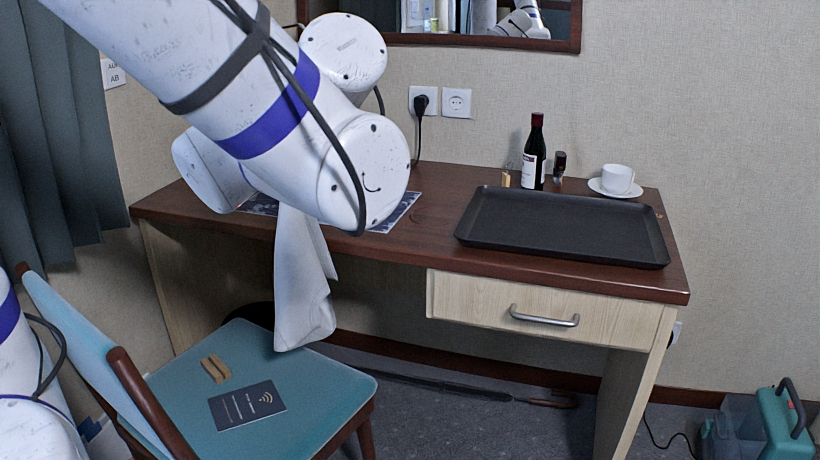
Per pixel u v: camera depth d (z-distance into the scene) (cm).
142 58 26.7
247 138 33.9
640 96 118.4
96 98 91.6
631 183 123.6
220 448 84.3
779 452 99.4
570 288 87.1
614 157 127.4
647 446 136.6
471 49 128.0
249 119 32.7
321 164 37.4
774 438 101.9
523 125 132.2
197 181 48.4
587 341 92.0
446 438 145.9
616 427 108.1
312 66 35.8
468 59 129.5
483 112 134.3
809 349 127.0
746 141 112.4
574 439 142.7
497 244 92.3
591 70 120.1
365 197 40.7
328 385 101.8
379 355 182.5
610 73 118.7
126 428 88.2
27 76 72.9
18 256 79.2
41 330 97.1
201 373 103.3
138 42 25.7
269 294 184.3
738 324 133.1
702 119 114.8
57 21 76.2
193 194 123.4
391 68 137.3
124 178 120.3
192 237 139.1
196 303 143.9
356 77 50.8
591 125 126.1
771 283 124.3
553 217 107.4
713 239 126.3
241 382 101.5
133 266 127.5
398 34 130.1
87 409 111.7
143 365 133.8
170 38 26.3
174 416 90.6
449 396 162.8
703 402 147.2
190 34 26.9
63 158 87.8
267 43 30.0
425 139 143.1
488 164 140.1
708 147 117.1
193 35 27.0
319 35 50.1
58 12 23.2
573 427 147.3
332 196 38.2
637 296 83.4
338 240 99.2
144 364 134.2
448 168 138.6
